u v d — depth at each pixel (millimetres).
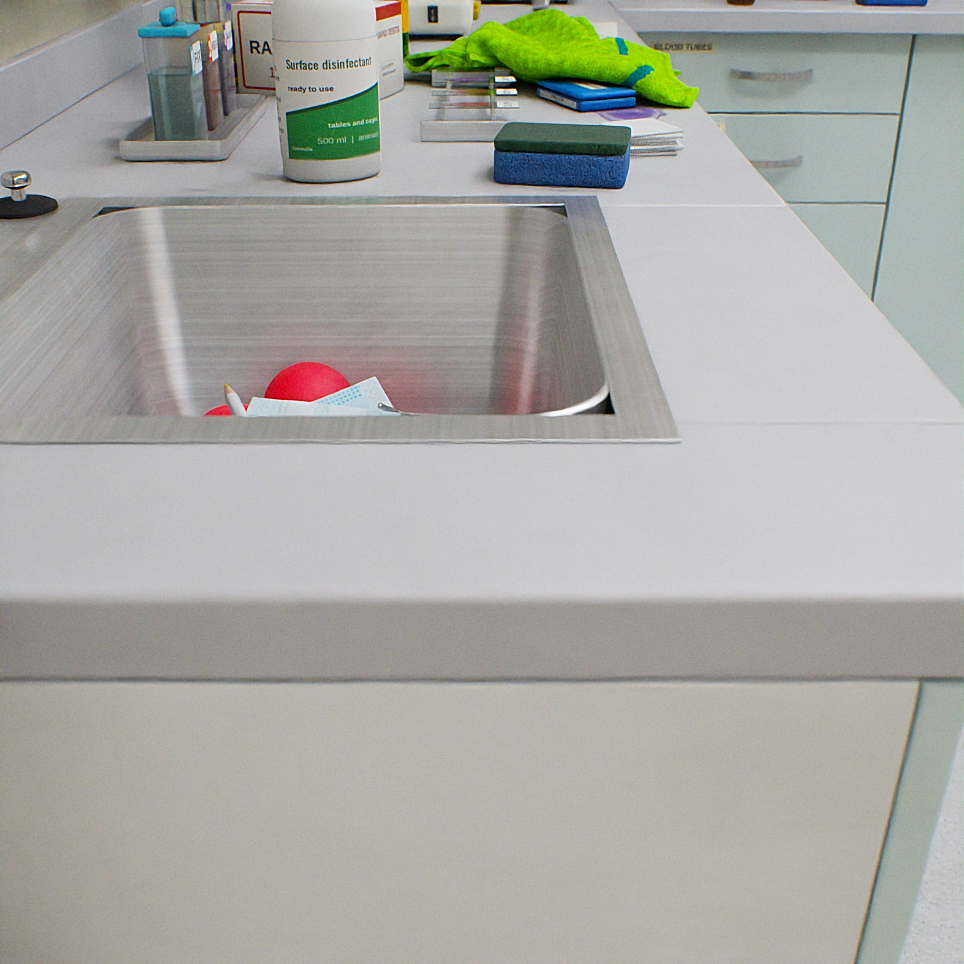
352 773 409
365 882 435
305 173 831
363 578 382
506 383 830
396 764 407
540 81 1120
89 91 1151
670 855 428
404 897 439
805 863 431
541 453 461
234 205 780
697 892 438
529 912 443
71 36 1103
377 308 809
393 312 810
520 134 833
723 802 416
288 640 381
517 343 815
